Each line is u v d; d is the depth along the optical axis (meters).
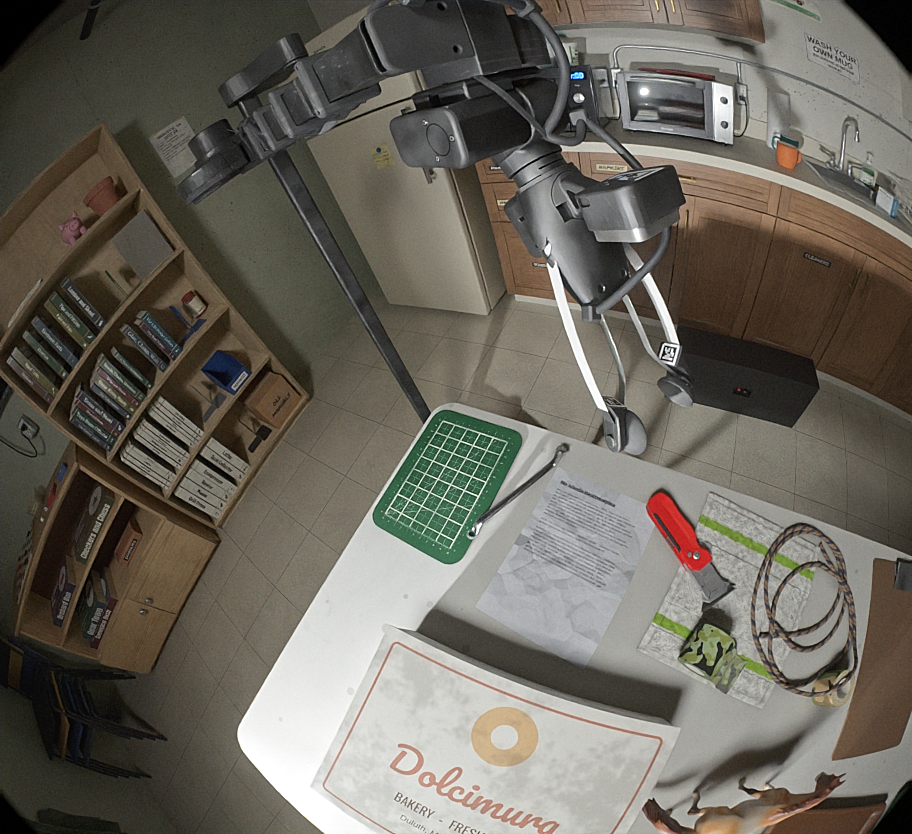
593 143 0.906
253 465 1.683
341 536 1.405
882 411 0.840
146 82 0.618
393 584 0.488
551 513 0.482
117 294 1.036
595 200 0.152
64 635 0.734
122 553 1.111
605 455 0.504
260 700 0.419
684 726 0.266
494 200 1.359
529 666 0.376
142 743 0.933
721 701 0.265
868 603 0.217
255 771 0.859
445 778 0.262
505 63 0.116
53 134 0.375
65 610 0.788
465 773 0.262
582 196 0.158
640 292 1.366
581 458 0.514
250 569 1.433
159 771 0.827
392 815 0.240
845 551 0.279
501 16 0.093
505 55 0.112
